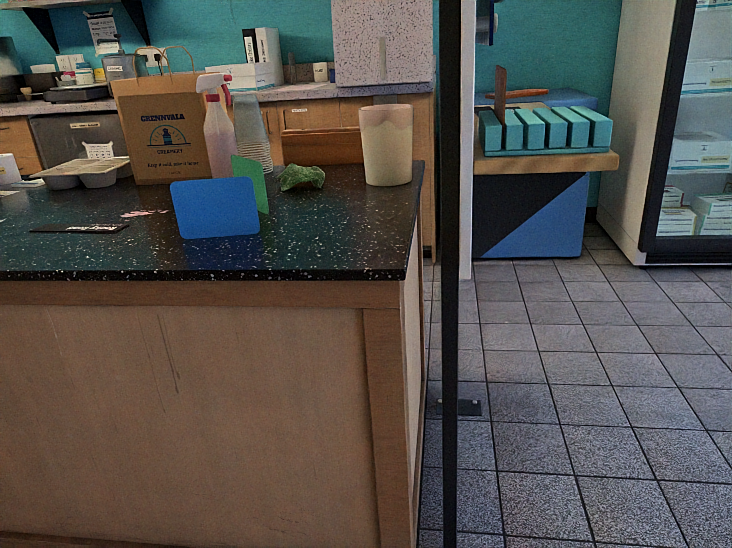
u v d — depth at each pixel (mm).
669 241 2376
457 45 722
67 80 3063
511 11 2777
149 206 1215
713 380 1720
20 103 2981
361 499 1063
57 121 2742
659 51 2195
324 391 961
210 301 891
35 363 1034
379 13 2295
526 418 1611
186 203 951
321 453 1026
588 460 1439
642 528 1234
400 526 1052
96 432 1091
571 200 2545
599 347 1940
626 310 2178
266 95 2504
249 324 923
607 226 2911
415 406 1415
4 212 1253
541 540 1223
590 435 1526
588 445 1490
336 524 1104
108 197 1322
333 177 1359
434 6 2819
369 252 855
